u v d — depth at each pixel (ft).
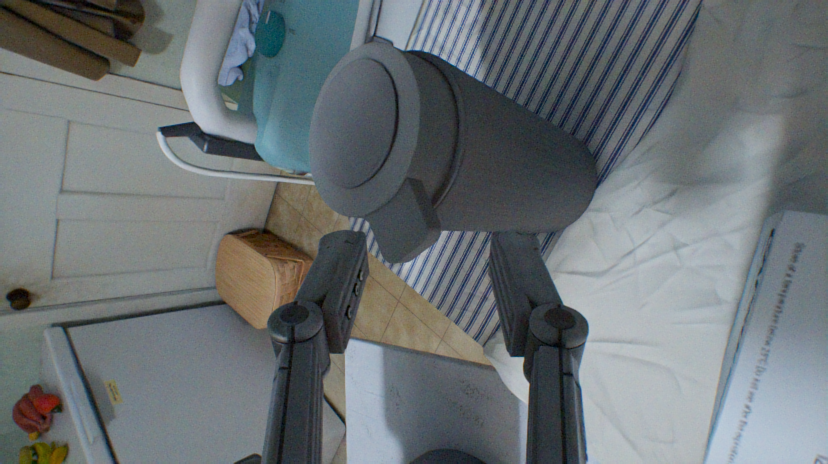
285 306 0.306
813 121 0.703
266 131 1.344
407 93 0.498
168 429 4.675
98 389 4.768
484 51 1.091
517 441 1.183
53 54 3.749
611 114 0.903
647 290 0.863
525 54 1.022
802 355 0.354
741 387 0.380
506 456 1.205
